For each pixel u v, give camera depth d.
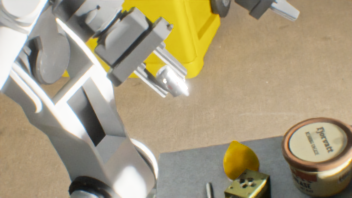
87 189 1.421
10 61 1.022
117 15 1.005
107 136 1.467
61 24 1.371
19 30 0.994
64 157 1.430
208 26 2.937
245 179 1.091
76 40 1.374
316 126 1.109
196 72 2.813
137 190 1.452
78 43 1.375
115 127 1.439
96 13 0.979
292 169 1.084
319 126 1.107
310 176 1.059
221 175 1.181
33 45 1.292
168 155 1.252
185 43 2.716
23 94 1.296
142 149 1.508
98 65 1.395
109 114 1.422
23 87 1.285
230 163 1.126
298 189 1.114
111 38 1.006
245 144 1.230
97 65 1.393
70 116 1.325
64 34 1.366
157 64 2.821
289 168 1.157
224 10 3.097
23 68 1.298
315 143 1.078
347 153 1.042
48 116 1.316
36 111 1.309
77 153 1.395
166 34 1.006
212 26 2.966
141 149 1.509
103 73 1.401
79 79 1.361
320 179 1.058
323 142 1.075
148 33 1.001
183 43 2.715
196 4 2.880
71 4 0.976
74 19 0.986
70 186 1.463
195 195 1.156
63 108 1.316
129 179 1.439
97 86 1.385
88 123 1.427
